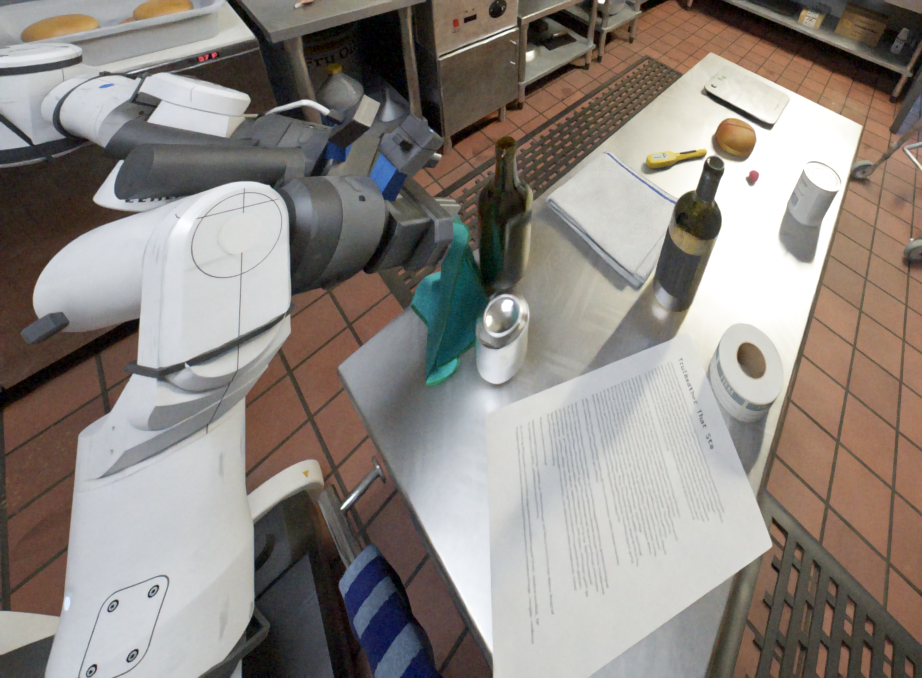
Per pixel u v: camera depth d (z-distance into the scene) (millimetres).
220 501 226
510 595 393
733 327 582
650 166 879
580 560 417
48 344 981
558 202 751
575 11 2772
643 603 400
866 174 2098
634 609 396
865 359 1403
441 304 505
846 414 1260
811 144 1040
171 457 217
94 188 944
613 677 364
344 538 459
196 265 230
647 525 444
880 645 897
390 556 907
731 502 469
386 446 466
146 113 447
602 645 377
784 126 1087
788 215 835
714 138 1004
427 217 405
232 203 255
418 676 393
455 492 444
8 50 464
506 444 482
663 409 532
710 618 399
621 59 2825
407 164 377
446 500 438
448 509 433
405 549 918
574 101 2359
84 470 207
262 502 828
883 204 2031
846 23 3064
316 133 465
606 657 372
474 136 2013
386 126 1640
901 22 3166
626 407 528
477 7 1661
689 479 480
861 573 988
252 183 271
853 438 1211
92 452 208
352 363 526
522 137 2051
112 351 1131
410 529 944
